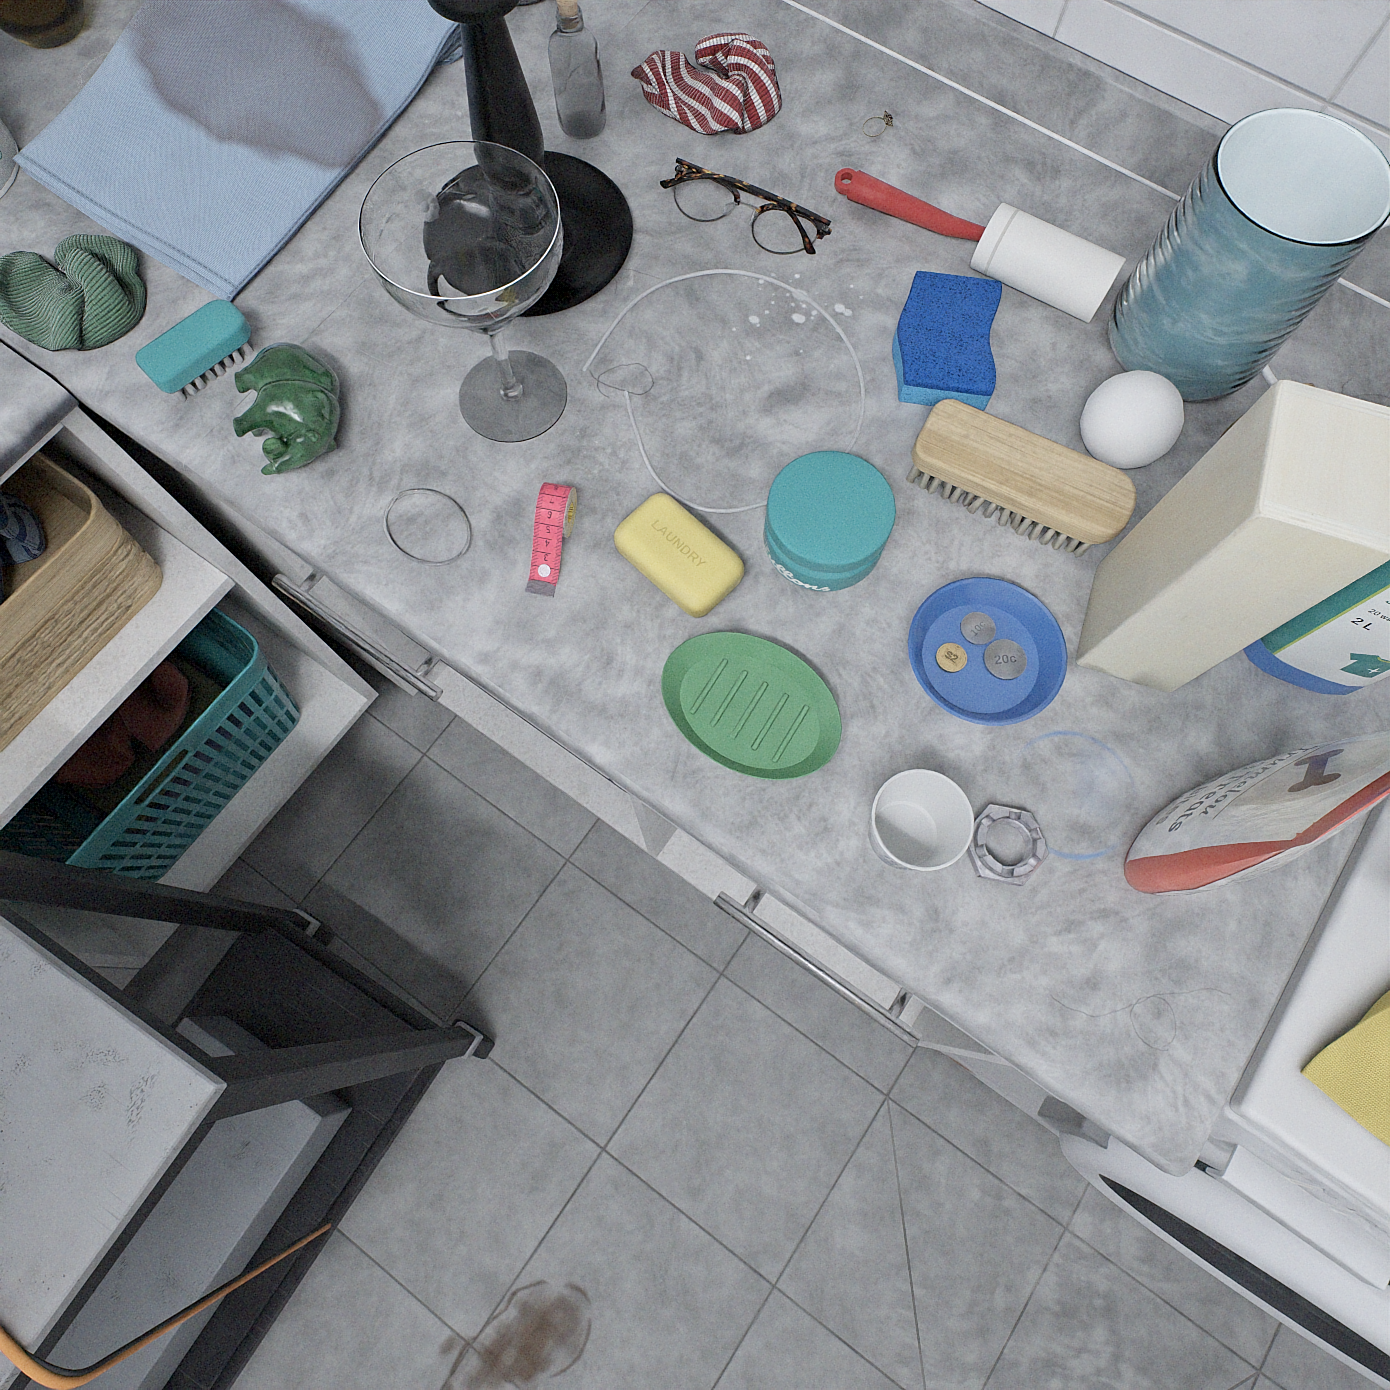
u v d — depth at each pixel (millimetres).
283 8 758
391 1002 1208
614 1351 1263
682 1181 1328
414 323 700
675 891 1455
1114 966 558
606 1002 1403
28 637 879
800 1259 1298
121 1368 981
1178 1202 813
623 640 622
